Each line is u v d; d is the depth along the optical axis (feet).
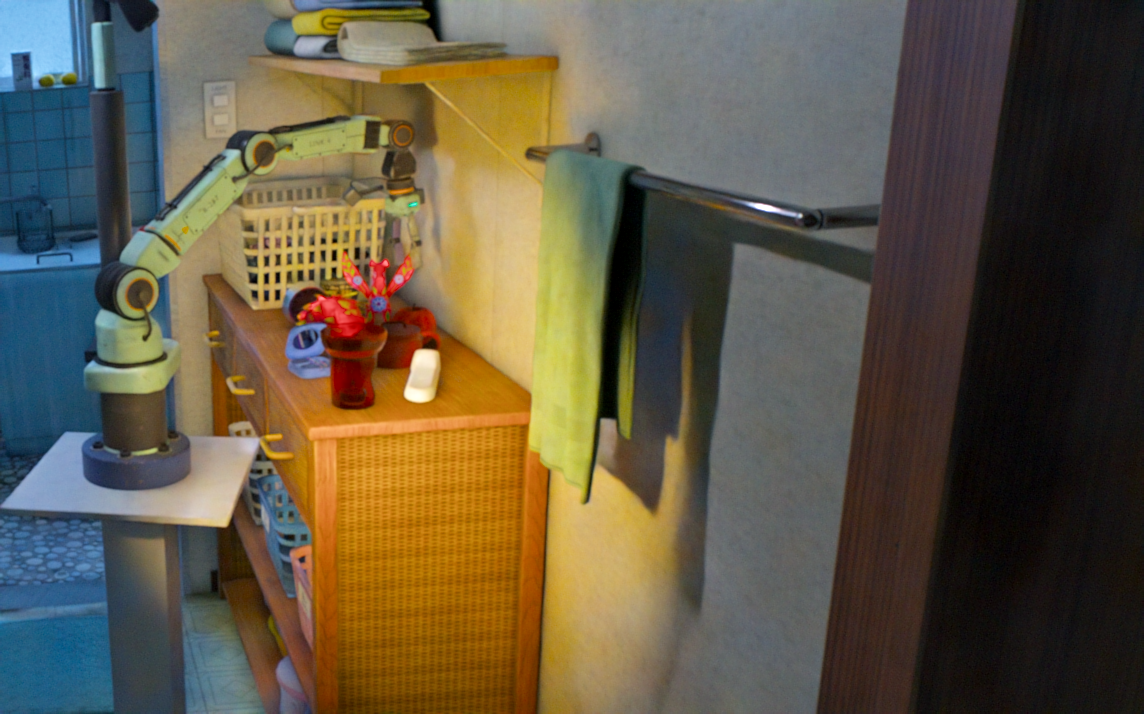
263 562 7.702
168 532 6.078
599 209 4.185
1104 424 2.628
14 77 14.177
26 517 11.375
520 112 5.530
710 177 3.990
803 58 3.460
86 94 14.153
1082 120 2.435
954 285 2.597
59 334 12.639
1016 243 2.508
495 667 5.816
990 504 2.681
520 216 5.621
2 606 9.613
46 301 12.533
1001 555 2.718
